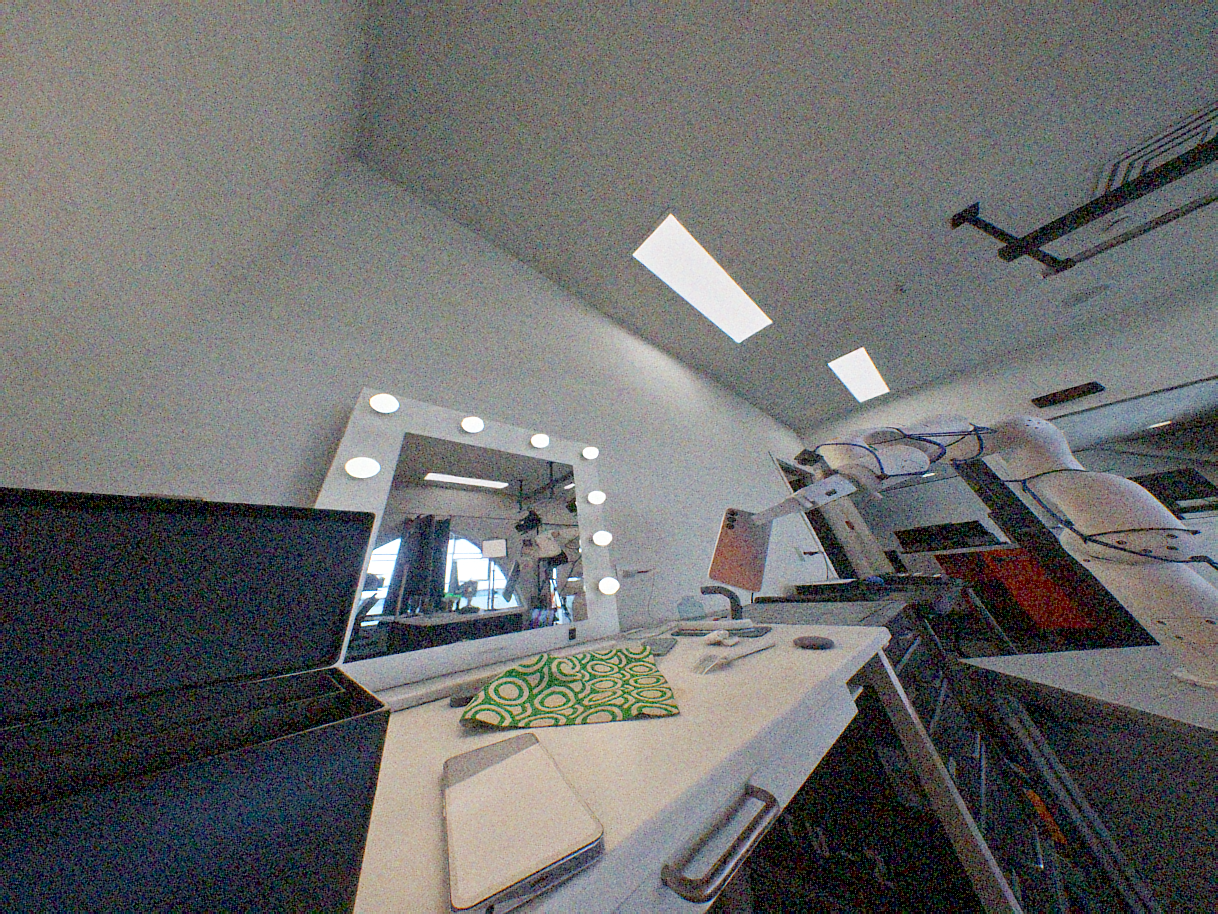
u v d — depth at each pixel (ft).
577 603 2.307
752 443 8.462
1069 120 4.222
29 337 1.173
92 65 1.072
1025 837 2.086
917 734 1.714
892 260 5.987
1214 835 2.523
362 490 1.817
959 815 1.547
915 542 20.939
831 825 2.001
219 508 1.105
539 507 2.532
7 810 0.479
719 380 9.232
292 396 2.176
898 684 1.861
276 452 1.963
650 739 0.895
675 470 5.044
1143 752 3.551
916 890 1.698
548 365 4.311
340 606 1.202
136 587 0.940
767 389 9.931
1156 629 1.624
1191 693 1.440
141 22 1.170
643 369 6.341
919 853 1.723
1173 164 3.832
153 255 1.575
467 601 1.860
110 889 0.348
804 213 5.043
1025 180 4.872
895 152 4.387
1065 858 2.451
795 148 4.246
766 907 2.233
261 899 0.401
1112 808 2.861
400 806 0.704
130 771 0.553
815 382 9.793
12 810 0.481
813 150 4.284
